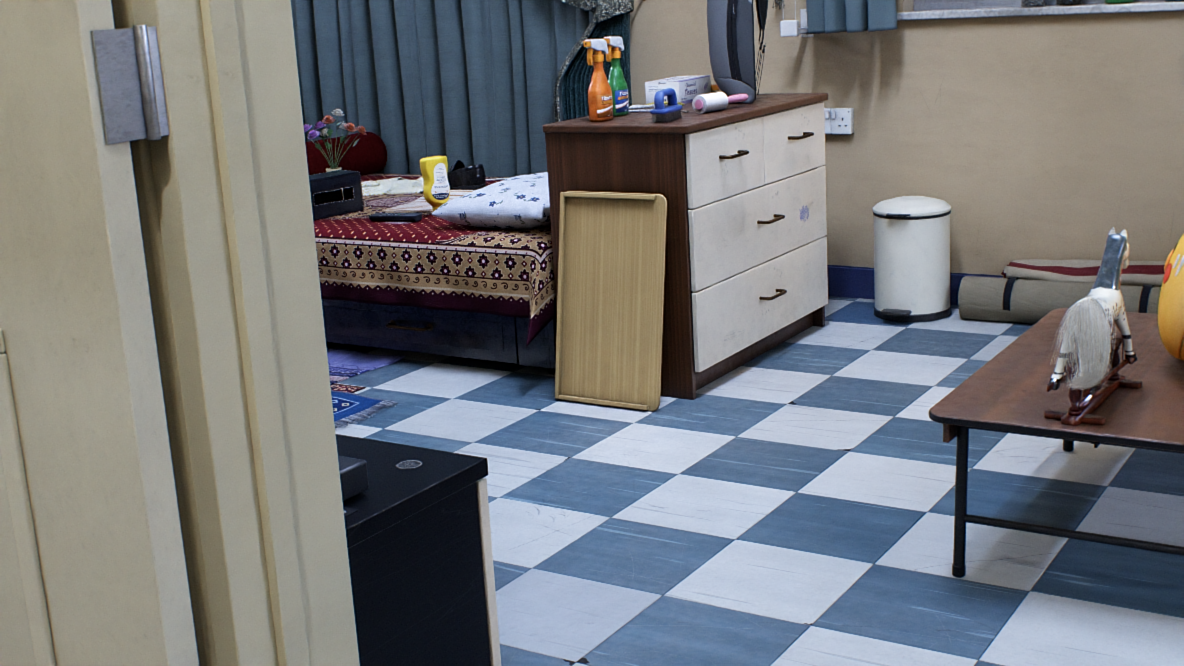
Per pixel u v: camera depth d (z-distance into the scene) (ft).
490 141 18.344
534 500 10.449
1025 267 14.799
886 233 14.962
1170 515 9.480
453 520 5.987
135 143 3.961
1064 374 8.334
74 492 4.035
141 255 3.879
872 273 16.130
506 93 18.056
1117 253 8.379
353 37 19.063
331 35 19.357
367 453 6.279
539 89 17.698
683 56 16.831
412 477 5.932
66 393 3.956
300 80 19.887
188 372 4.108
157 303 4.067
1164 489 9.946
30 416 4.033
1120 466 10.445
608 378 12.642
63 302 3.879
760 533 9.585
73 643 4.186
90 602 4.116
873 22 14.872
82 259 3.814
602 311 12.625
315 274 4.439
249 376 4.200
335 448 4.581
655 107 12.403
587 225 12.645
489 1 17.825
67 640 4.193
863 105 15.770
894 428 11.609
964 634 7.968
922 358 13.635
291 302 4.360
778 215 13.659
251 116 4.159
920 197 15.094
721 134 12.642
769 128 13.459
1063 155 14.726
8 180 3.853
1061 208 14.862
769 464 10.927
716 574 8.966
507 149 18.221
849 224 16.187
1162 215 14.334
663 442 11.594
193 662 4.154
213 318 4.097
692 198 12.286
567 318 12.831
